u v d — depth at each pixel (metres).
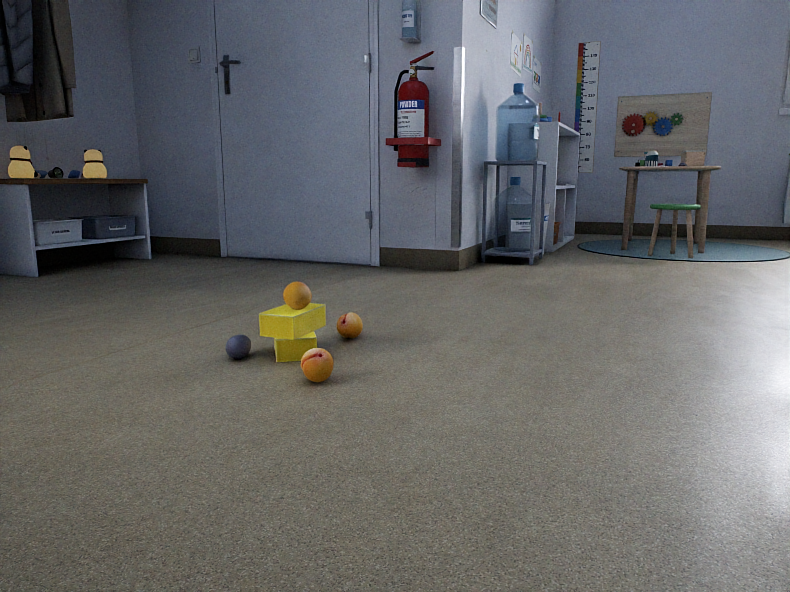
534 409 1.193
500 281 2.692
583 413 1.173
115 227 3.245
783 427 1.107
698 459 0.980
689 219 3.418
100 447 1.024
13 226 2.805
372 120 3.029
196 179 3.532
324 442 1.043
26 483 0.902
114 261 3.344
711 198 4.654
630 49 4.693
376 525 0.793
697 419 1.144
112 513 0.821
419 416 1.158
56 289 2.493
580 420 1.139
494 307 2.145
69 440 1.051
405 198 3.045
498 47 3.385
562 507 0.837
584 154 4.950
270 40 3.175
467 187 3.046
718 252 3.718
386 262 3.144
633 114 4.748
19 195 2.753
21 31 2.452
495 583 0.679
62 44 2.608
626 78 4.739
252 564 0.713
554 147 3.652
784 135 4.402
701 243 3.669
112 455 0.994
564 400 1.242
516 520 0.805
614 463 0.966
